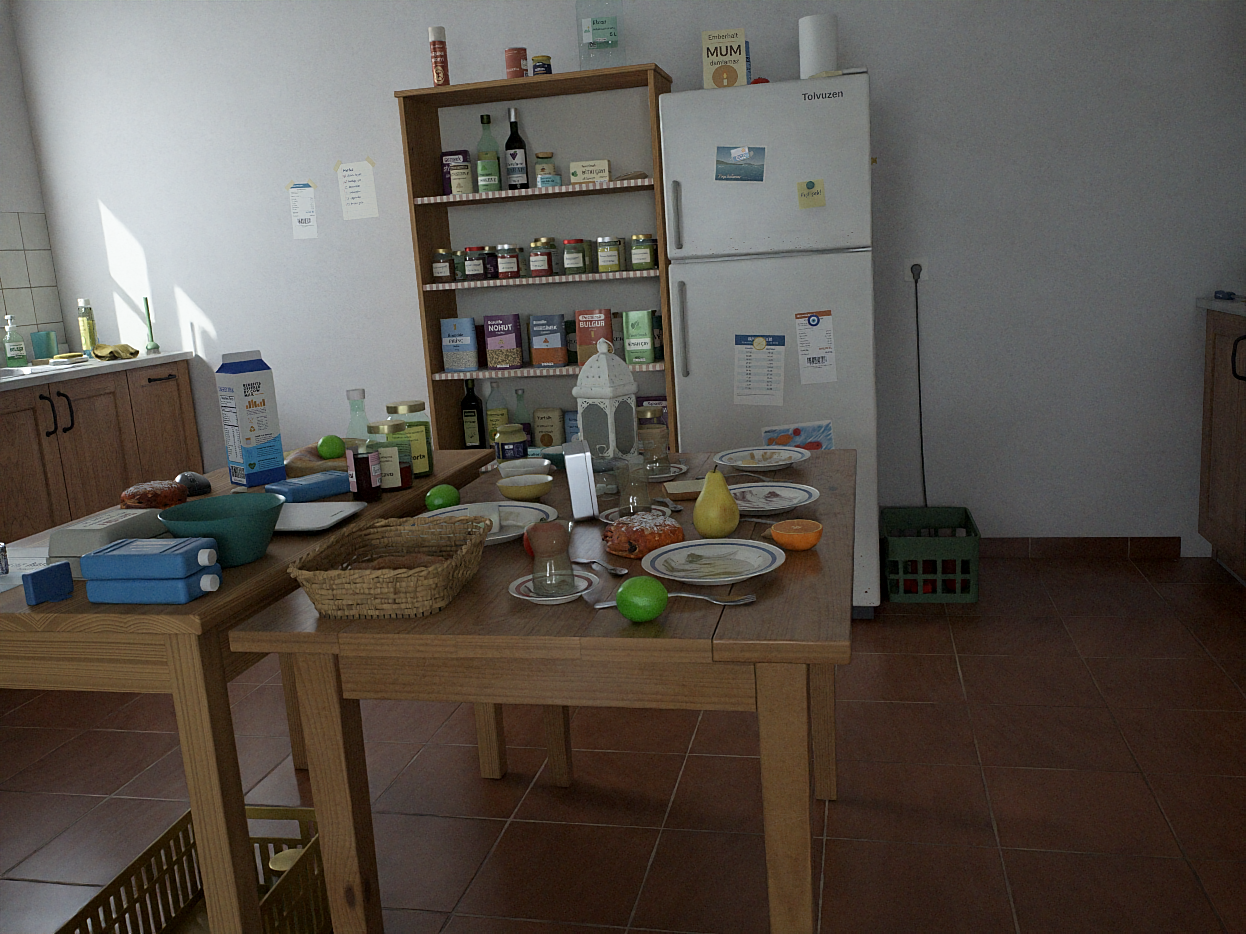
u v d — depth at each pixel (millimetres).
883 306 3743
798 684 1202
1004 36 3485
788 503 1727
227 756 1402
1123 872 1920
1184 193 3464
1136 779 2238
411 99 3694
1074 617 3192
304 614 1340
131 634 1382
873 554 3199
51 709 3018
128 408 4018
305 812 1967
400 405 2039
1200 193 3454
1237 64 3357
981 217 3613
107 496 3898
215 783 1383
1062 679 2759
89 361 4111
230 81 4103
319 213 4134
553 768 2366
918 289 3706
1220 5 3334
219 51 4088
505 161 3910
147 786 2510
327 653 1271
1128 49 3414
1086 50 3441
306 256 4183
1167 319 3552
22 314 4268
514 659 1286
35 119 4320
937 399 3768
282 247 4198
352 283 4164
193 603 1351
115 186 4303
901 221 3672
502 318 3760
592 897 1954
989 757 2375
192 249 4285
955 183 3609
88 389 3813
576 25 3776
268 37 4034
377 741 2668
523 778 2424
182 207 4257
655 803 2274
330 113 4042
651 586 1209
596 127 3812
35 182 4351
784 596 1284
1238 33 3339
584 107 3807
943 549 3361
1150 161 3466
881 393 3806
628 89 3761
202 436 4452
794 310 3102
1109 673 2776
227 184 4194
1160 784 2212
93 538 1481
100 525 1518
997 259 3629
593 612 1273
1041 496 3758
